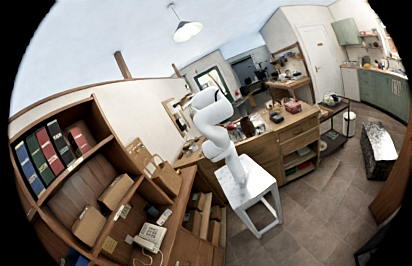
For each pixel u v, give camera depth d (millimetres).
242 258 759
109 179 608
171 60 2565
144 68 2092
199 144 1519
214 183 1327
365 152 661
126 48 1090
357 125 1076
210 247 728
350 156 897
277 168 1152
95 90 677
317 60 1652
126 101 1027
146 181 692
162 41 1492
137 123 1097
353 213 409
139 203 747
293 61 2198
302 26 1361
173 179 913
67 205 237
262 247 785
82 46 475
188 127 2194
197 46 2479
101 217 325
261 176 720
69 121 384
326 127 1627
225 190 768
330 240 406
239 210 621
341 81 1658
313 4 916
